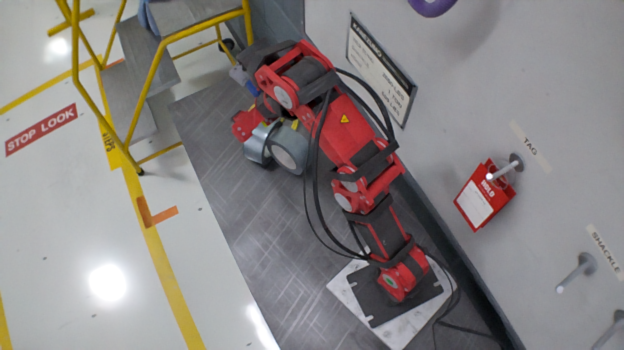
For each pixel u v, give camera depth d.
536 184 0.538
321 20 0.979
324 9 0.933
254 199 0.976
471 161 0.672
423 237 0.928
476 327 0.831
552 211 0.526
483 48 0.521
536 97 0.470
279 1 1.393
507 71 0.498
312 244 0.925
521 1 0.417
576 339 0.563
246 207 0.967
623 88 0.340
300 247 0.922
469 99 0.603
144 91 1.590
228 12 1.512
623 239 0.412
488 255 0.744
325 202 0.971
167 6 1.523
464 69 0.581
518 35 0.449
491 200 0.603
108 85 1.989
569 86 0.410
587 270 0.490
